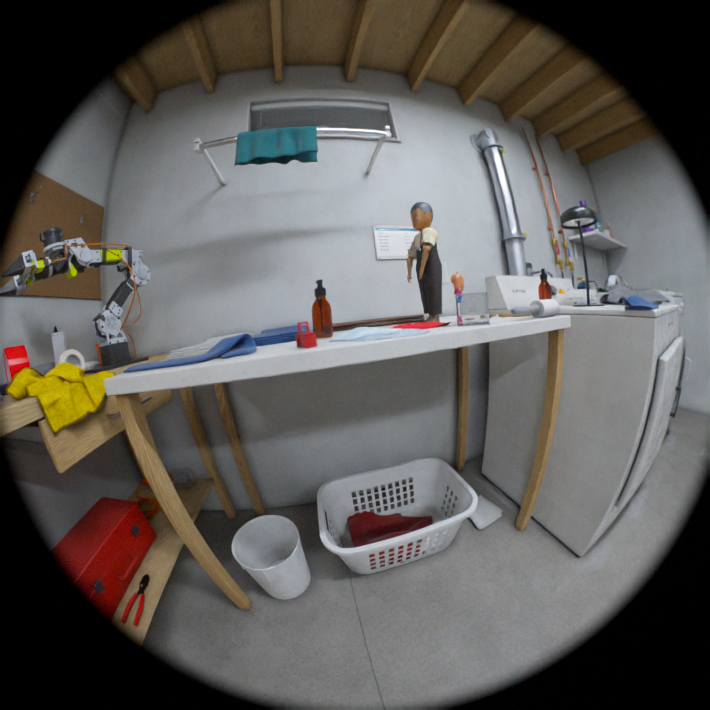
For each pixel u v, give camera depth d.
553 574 0.413
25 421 0.131
